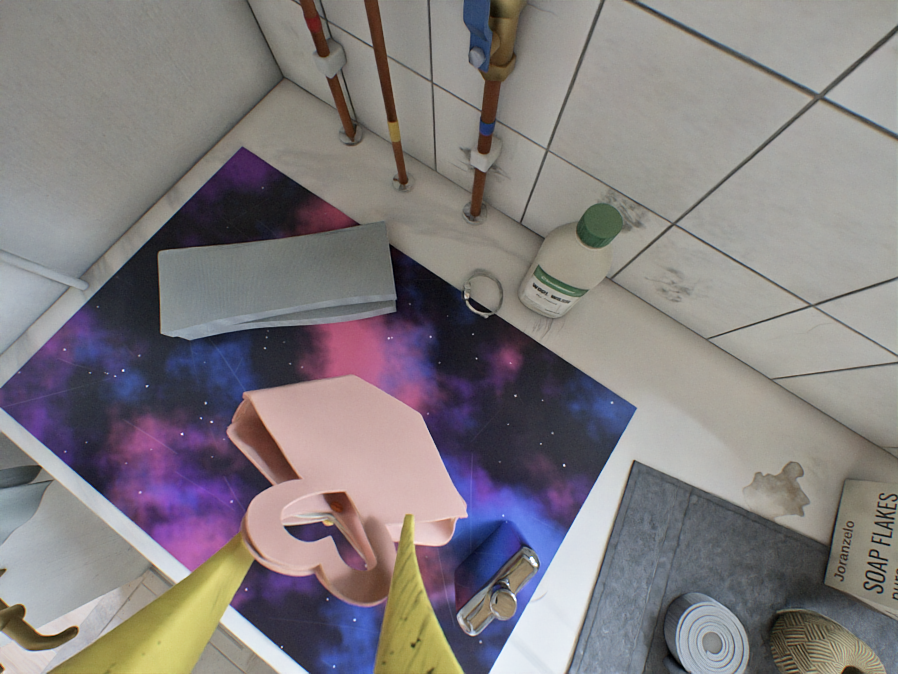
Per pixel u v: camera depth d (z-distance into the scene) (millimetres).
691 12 229
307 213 530
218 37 482
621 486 454
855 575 402
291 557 120
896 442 444
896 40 190
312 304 451
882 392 392
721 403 482
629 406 475
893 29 190
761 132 260
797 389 472
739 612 421
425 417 466
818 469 465
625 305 511
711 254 375
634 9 245
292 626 409
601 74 292
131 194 502
